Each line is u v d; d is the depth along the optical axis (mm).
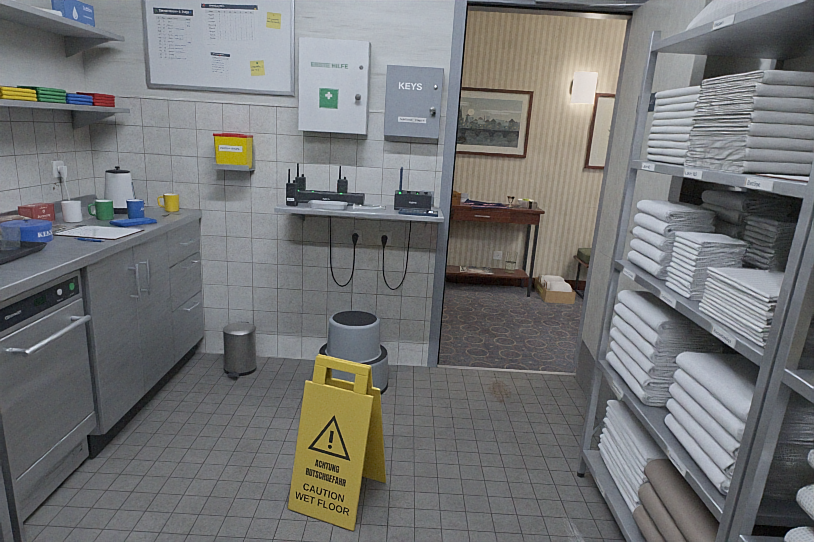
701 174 1478
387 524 1975
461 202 4880
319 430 1975
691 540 1477
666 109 1800
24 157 2480
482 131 4806
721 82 1472
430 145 2962
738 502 1241
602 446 2222
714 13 1579
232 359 3011
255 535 1883
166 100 2920
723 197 1824
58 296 1885
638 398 1856
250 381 2988
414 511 2050
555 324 4199
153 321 2580
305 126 2799
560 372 3338
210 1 2775
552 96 4729
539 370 3354
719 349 1759
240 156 2871
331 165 3000
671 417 1646
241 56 2844
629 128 2655
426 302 3206
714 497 1355
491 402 2917
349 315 2959
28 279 1672
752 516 1219
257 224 3095
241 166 2873
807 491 1139
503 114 4765
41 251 1983
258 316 3246
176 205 2954
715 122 1487
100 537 1832
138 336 2440
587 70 4668
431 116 2833
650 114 2377
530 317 4327
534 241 4744
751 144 1339
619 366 2010
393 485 2191
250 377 3034
